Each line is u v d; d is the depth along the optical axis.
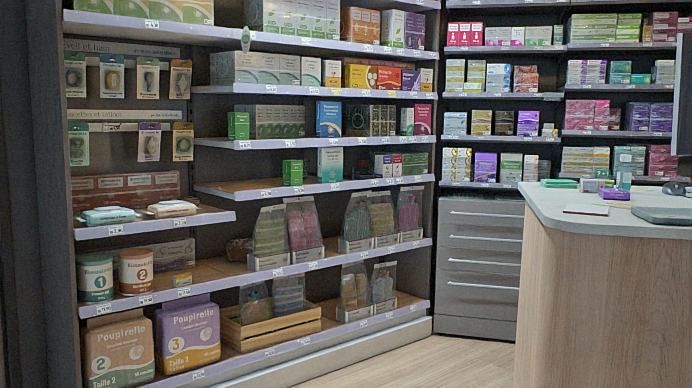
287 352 2.703
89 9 1.962
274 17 2.441
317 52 2.863
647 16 3.204
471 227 3.188
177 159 2.498
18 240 2.263
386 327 3.130
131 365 2.210
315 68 2.611
